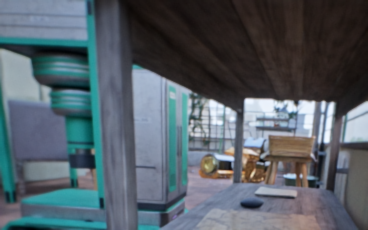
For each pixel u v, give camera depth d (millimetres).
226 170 2560
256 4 468
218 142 6221
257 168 3040
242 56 765
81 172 3886
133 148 549
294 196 1258
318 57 737
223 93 1163
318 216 987
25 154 2513
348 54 700
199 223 797
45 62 1281
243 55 756
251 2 463
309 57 742
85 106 1387
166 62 668
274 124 4692
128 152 534
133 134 545
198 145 6301
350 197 1390
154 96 1256
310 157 1869
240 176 1628
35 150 2539
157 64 629
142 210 1402
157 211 1399
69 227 1349
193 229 742
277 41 636
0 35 1209
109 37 479
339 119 1483
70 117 1433
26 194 2683
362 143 1136
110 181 538
